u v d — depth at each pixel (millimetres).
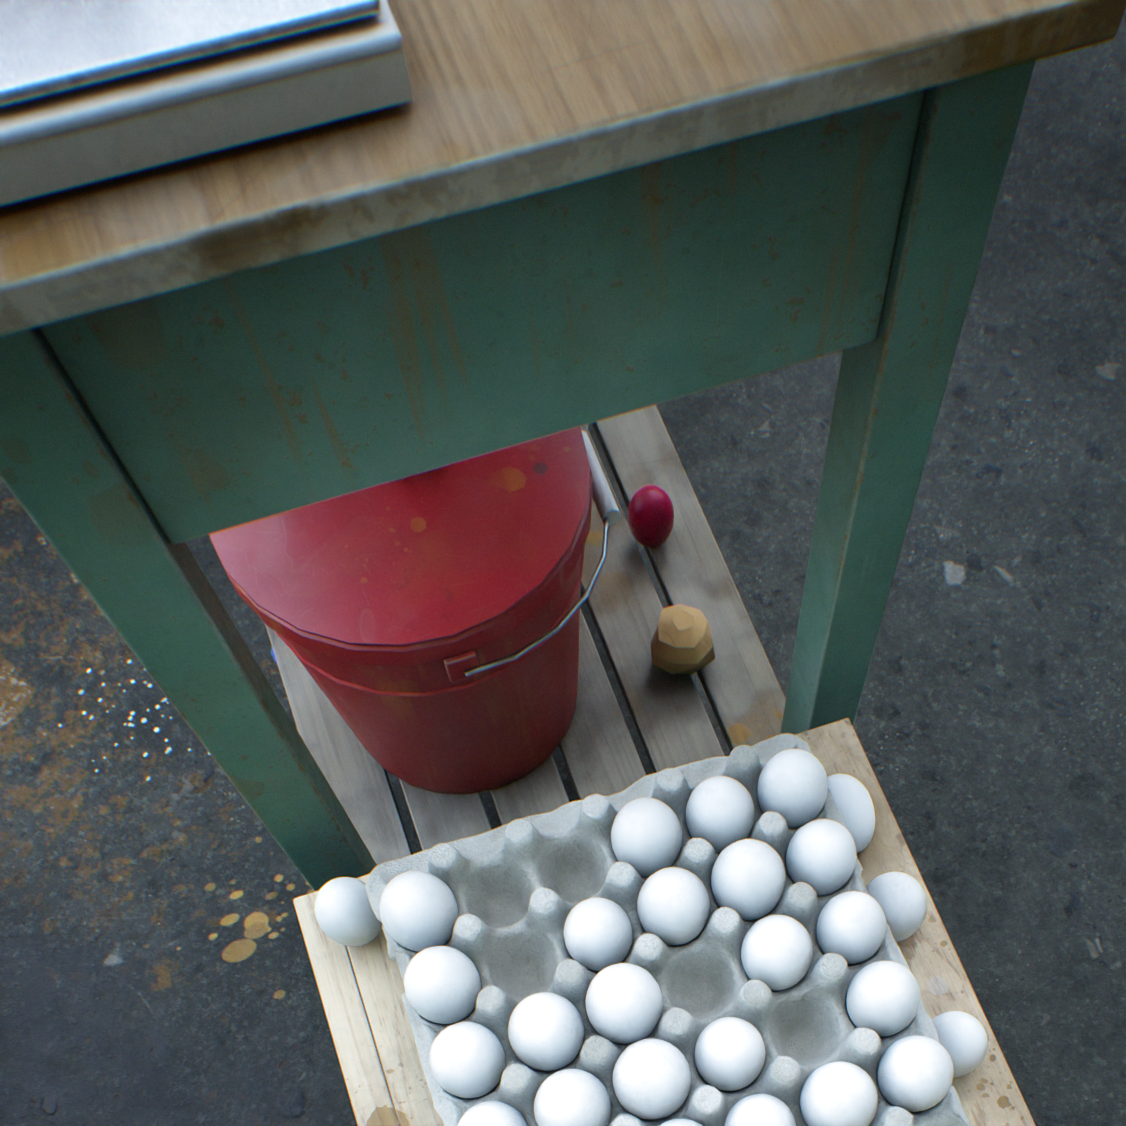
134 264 368
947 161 459
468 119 379
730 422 1366
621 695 1259
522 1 395
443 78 385
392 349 457
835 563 691
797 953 606
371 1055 704
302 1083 1133
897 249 497
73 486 454
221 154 374
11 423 421
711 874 645
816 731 770
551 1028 587
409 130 378
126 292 375
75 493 457
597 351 492
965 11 395
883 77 398
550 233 435
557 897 619
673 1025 600
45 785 1224
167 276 375
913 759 1239
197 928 1179
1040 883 1198
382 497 750
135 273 370
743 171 440
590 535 1052
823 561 709
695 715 999
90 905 1185
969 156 460
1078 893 1196
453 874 632
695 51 389
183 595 526
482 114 380
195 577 542
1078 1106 1131
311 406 467
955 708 1257
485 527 745
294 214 371
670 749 990
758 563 1309
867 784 759
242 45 350
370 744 923
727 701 1003
